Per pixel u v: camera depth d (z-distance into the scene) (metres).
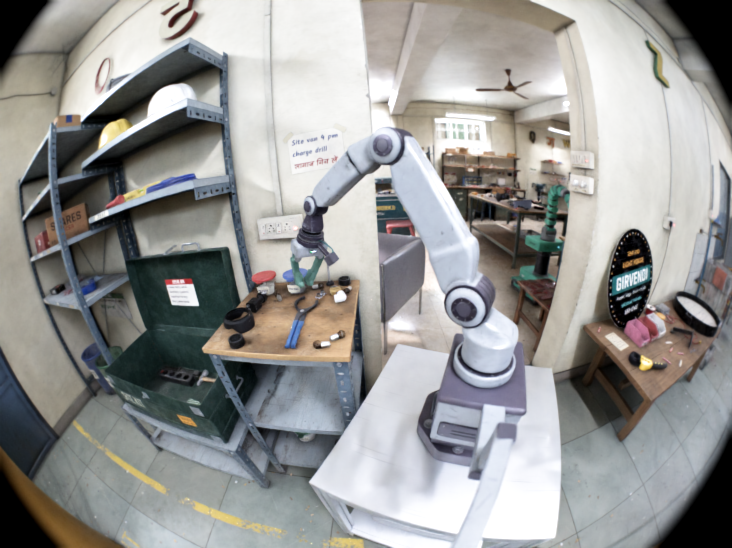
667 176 0.660
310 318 0.795
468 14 1.500
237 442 0.778
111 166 0.828
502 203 3.335
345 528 0.597
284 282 1.074
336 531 0.689
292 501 0.828
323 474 0.433
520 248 3.182
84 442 0.725
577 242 1.034
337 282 1.037
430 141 5.771
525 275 2.434
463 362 0.419
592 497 0.468
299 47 0.712
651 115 0.545
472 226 4.562
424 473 0.416
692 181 0.573
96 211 1.004
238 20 0.642
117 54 0.610
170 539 0.450
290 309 0.855
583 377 1.218
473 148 5.451
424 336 1.994
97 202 0.981
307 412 0.858
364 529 0.614
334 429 0.783
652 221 0.801
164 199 0.969
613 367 1.172
